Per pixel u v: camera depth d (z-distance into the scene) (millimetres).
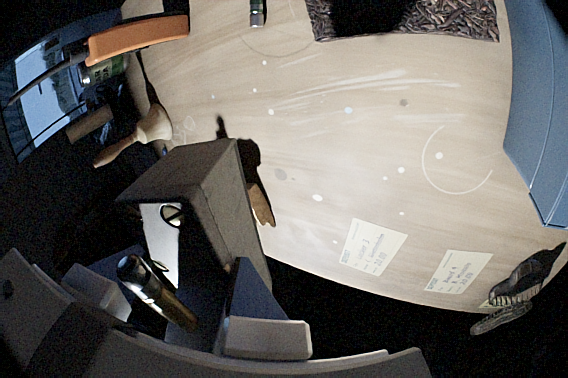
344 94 154
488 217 131
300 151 216
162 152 379
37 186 825
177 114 291
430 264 210
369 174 189
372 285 307
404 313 1130
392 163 168
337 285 2258
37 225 821
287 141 217
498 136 93
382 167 176
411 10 72
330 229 271
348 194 218
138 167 567
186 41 190
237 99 214
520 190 93
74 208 1252
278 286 1705
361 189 205
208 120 261
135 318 1576
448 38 80
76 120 1132
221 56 185
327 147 196
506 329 547
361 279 311
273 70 171
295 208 281
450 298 223
